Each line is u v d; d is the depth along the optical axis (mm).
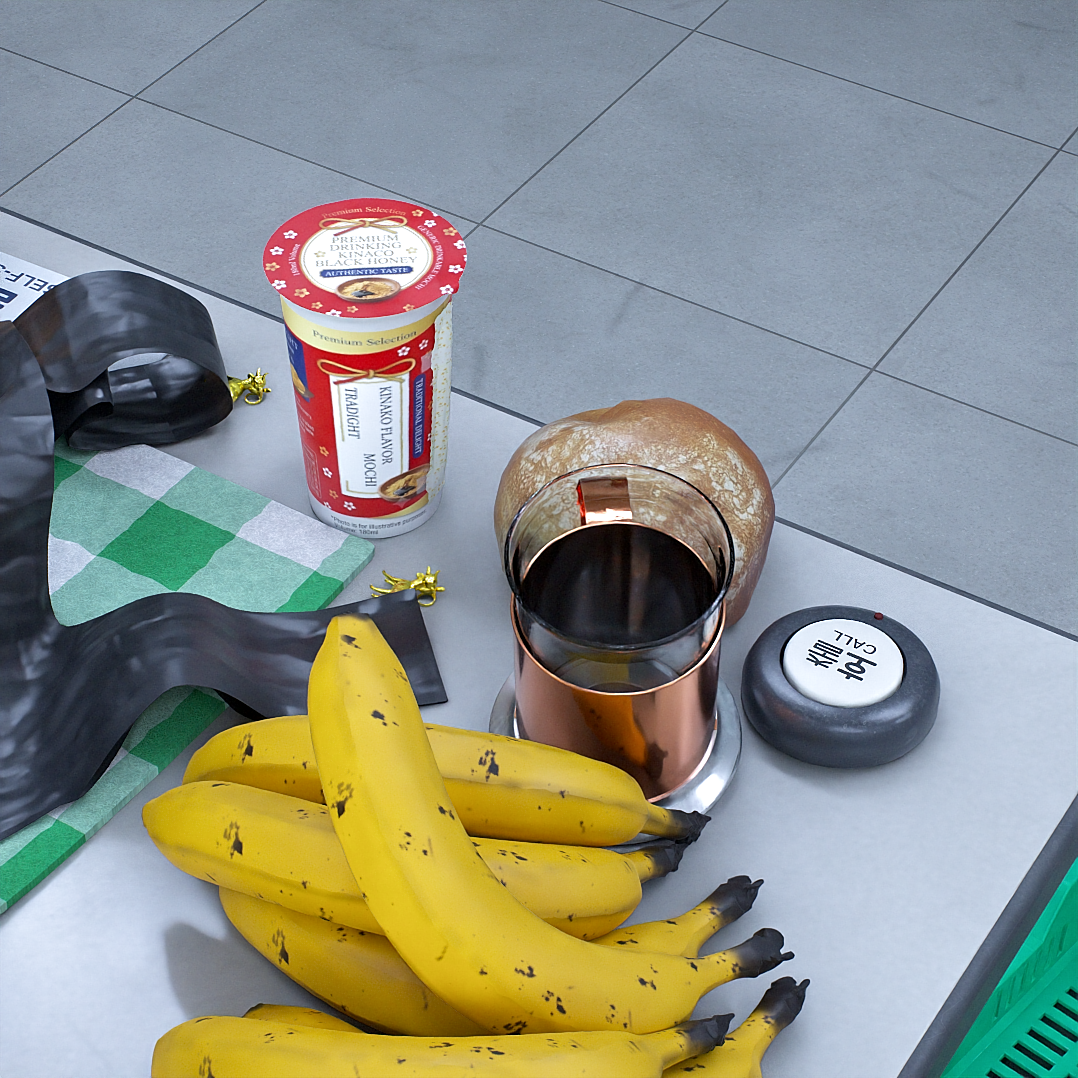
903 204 2467
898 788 888
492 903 744
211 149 2523
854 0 2738
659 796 867
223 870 792
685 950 808
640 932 810
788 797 884
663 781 860
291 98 2590
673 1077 765
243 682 897
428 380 936
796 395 2255
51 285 1090
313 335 914
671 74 2629
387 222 938
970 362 2291
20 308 1078
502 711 893
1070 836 876
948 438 2215
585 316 2335
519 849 788
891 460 2193
